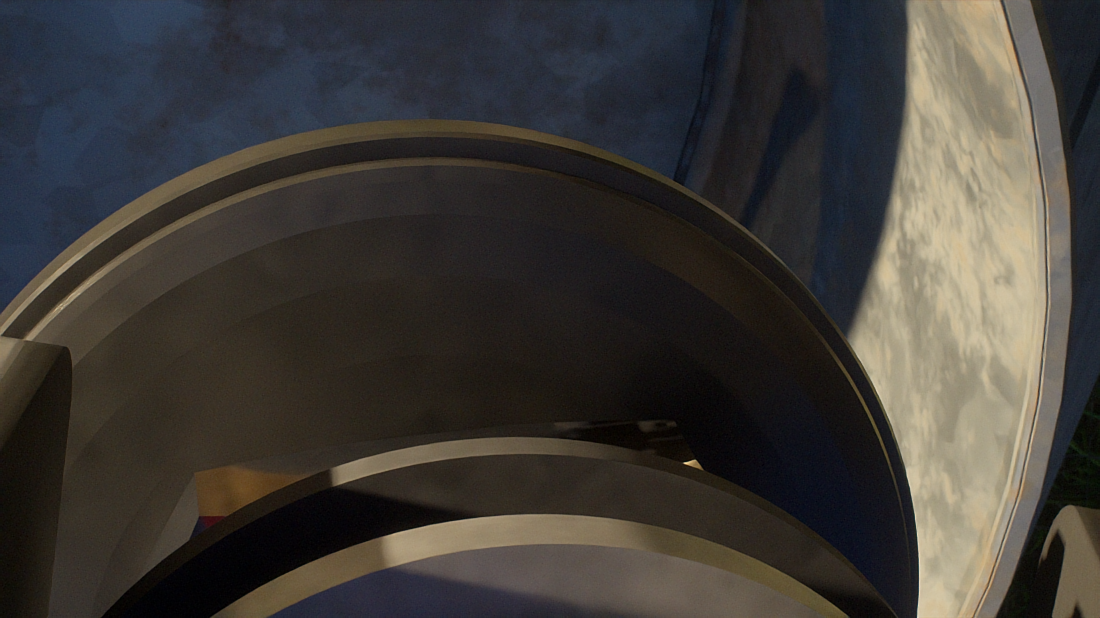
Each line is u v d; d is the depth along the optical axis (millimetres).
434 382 135
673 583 106
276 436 135
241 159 135
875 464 143
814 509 142
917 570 148
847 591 115
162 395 134
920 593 630
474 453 110
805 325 140
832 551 115
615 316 137
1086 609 112
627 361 137
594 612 105
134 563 136
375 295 134
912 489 635
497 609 105
